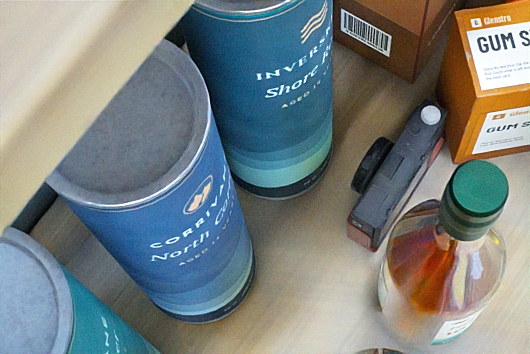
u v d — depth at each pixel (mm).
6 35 128
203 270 614
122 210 465
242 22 498
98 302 529
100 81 139
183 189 476
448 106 767
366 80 821
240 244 655
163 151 471
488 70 665
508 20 677
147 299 768
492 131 728
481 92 660
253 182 755
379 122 807
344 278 765
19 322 446
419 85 817
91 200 457
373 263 768
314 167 751
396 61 795
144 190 457
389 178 723
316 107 646
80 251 784
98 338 495
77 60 129
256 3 487
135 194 457
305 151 704
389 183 722
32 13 129
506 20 677
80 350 462
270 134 650
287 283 766
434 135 744
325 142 732
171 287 631
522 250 764
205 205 522
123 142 473
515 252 764
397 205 725
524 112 700
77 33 128
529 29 674
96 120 478
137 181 466
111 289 772
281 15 499
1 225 138
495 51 670
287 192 773
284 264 772
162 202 472
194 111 476
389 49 784
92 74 135
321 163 761
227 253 627
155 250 540
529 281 756
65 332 436
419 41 741
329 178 793
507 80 662
